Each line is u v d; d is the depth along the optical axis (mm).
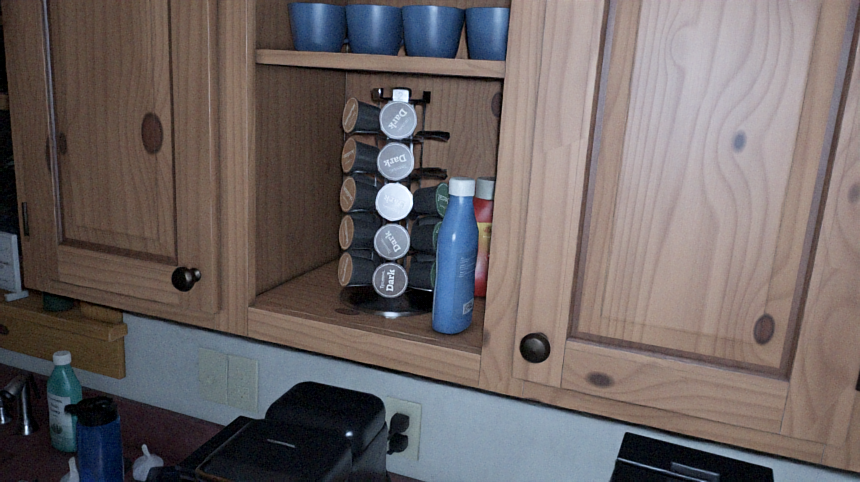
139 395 1471
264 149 944
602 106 694
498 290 789
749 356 689
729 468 891
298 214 1053
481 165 1082
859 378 648
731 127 649
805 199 643
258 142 928
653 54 661
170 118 895
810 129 629
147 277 956
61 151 976
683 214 680
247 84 858
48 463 1398
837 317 648
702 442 1049
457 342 847
